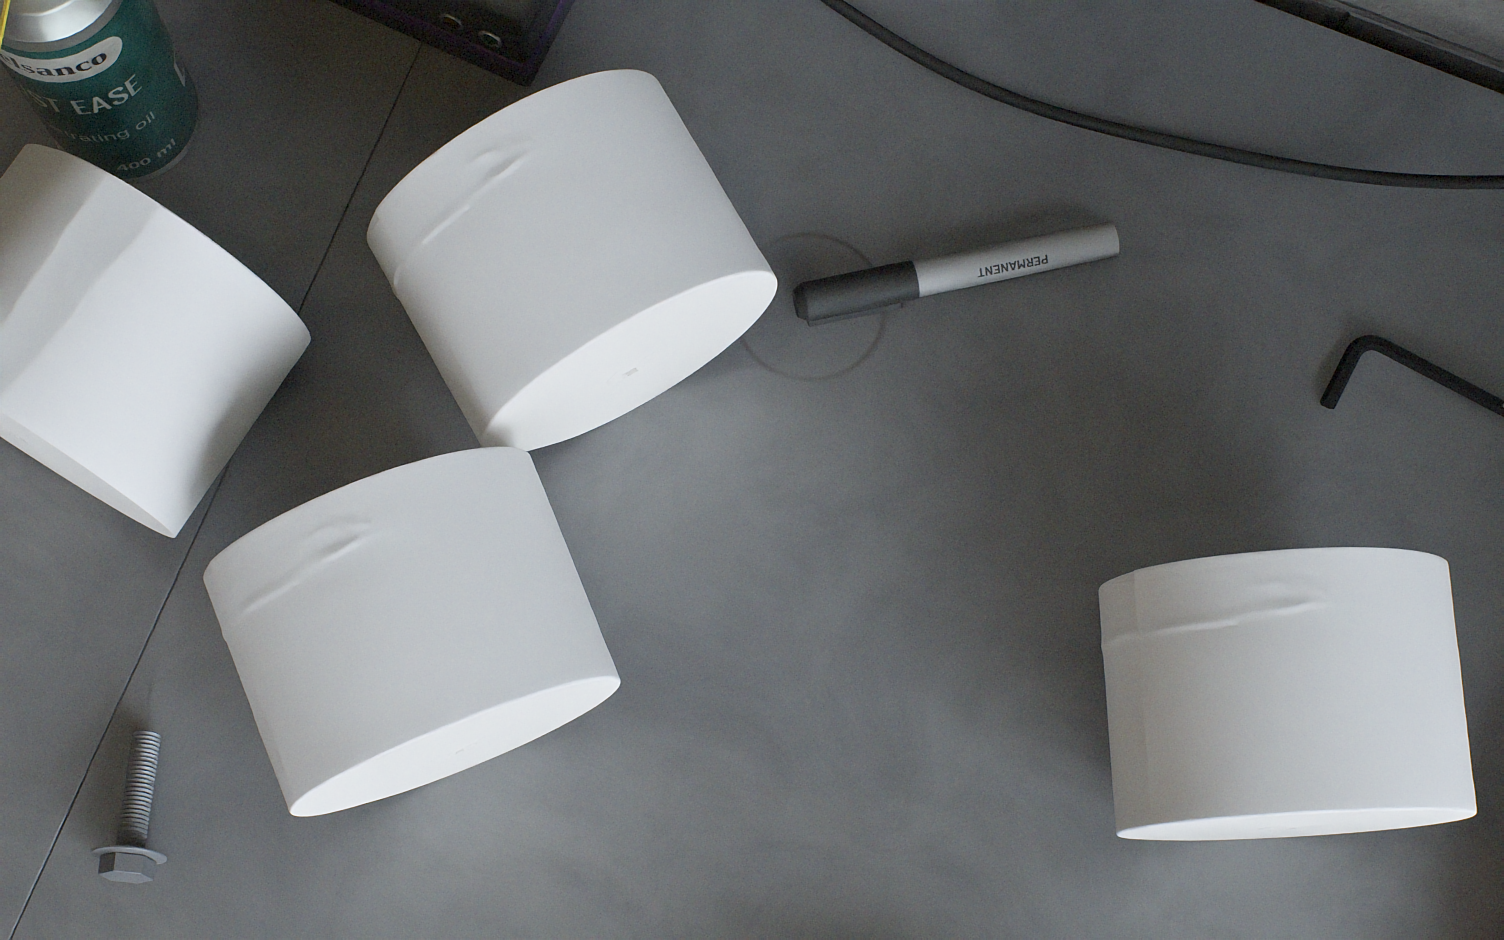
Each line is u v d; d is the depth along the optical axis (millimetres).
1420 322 1018
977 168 1028
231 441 921
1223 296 1018
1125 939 956
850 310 1000
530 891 953
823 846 960
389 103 1026
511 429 923
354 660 843
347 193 1016
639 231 881
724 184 1023
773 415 1000
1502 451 1007
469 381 901
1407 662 859
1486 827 971
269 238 1011
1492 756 977
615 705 971
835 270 1015
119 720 963
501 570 861
